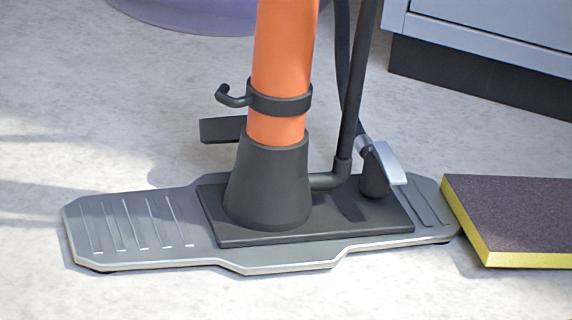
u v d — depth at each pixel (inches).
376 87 44.82
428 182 39.22
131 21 47.45
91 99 42.46
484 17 42.41
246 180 35.62
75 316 33.17
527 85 43.89
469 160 41.29
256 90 34.52
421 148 41.65
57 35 46.03
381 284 35.42
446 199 38.41
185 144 40.62
